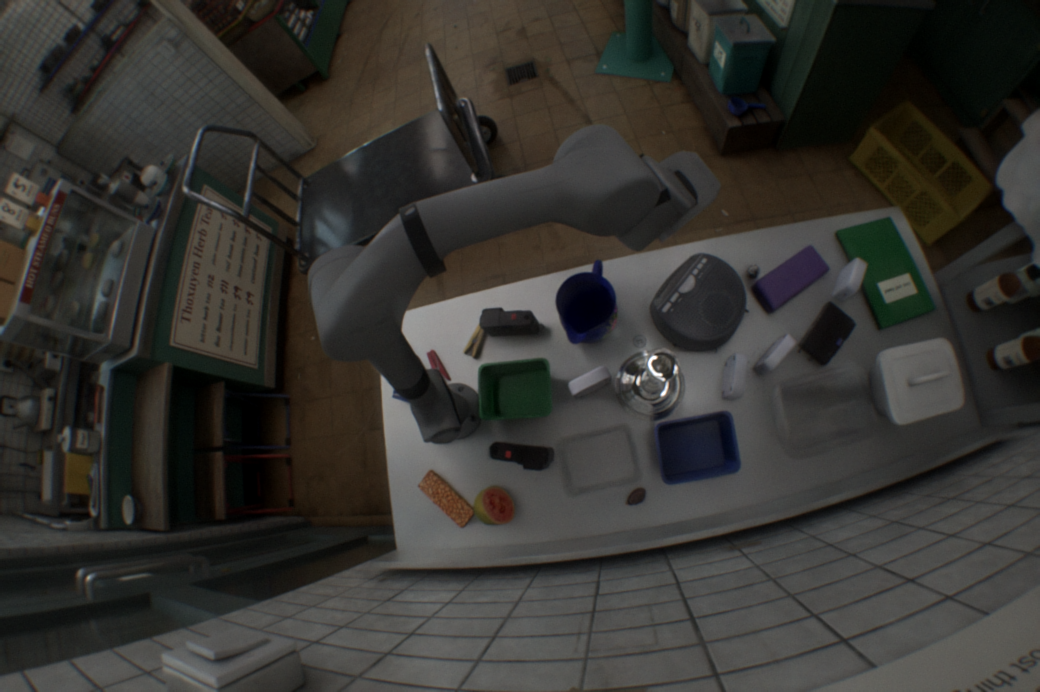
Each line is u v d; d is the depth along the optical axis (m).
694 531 0.488
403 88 2.299
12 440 1.155
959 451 0.391
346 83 2.527
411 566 0.568
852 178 1.420
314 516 1.675
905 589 0.202
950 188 1.259
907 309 0.526
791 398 0.569
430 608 0.428
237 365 1.581
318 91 2.617
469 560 0.551
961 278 0.573
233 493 1.639
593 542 0.553
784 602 0.268
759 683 0.175
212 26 1.848
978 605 0.136
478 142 1.599
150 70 1.376
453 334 0.750
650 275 0.682
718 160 1.610
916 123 1.374
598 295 0.661
